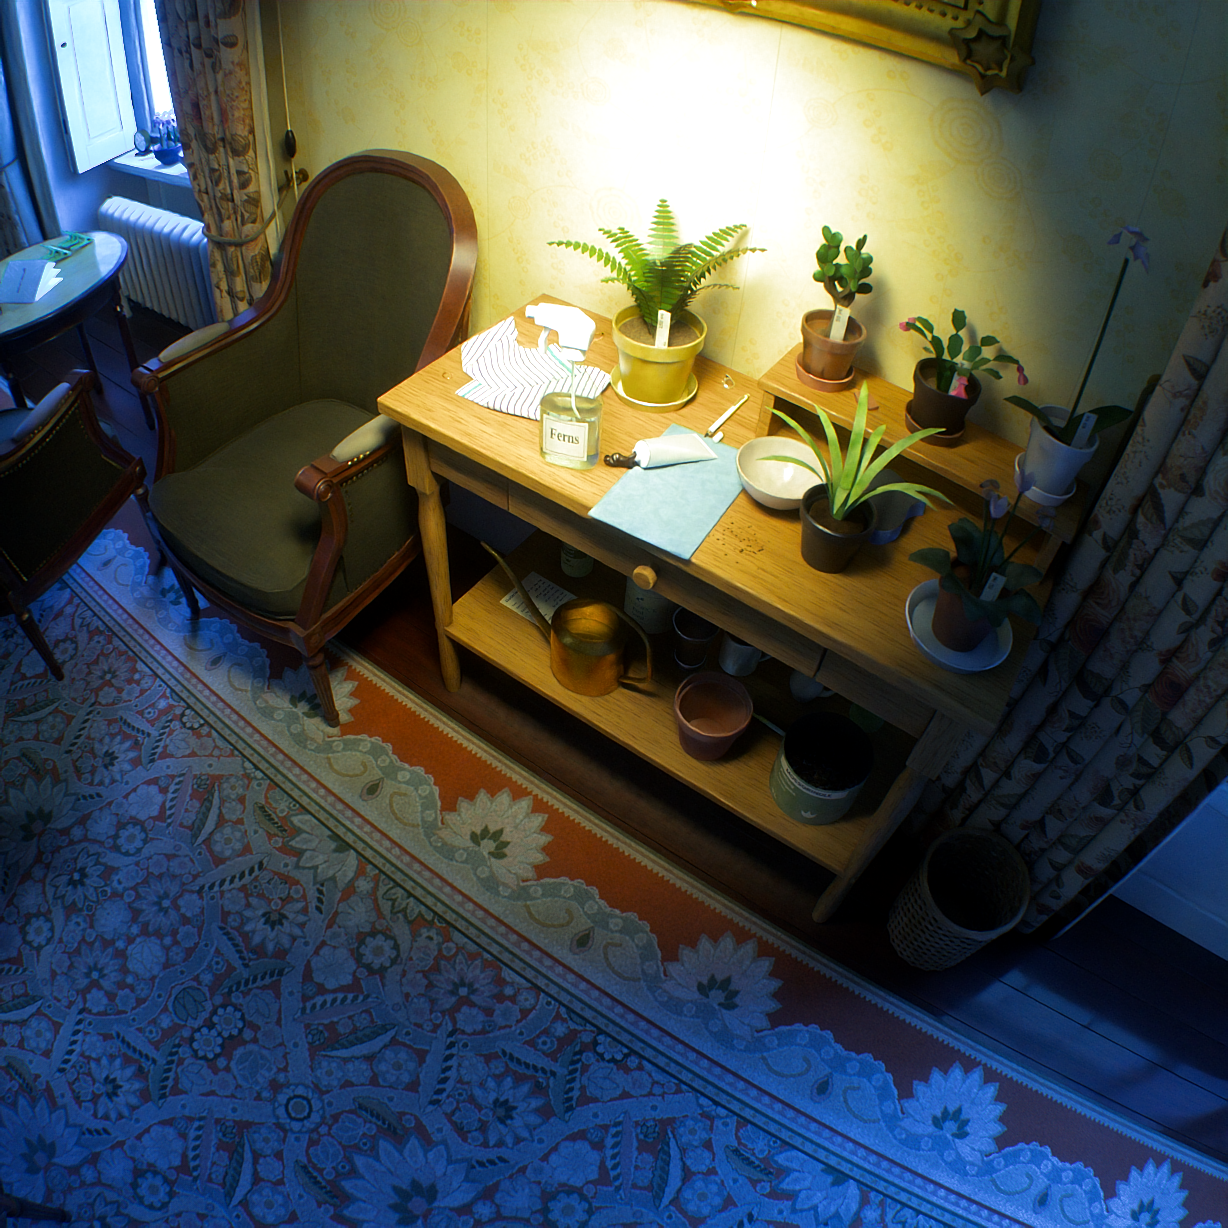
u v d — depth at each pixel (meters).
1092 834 1.310
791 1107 1.345
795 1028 1.444
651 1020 1.452
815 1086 1.370
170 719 1.797
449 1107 1.326
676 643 1.657
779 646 1.171
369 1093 1.329
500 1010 1.451
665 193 1.287
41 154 2.392
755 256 1.271
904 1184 1.238
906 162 1.024
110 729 1.766
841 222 1.146
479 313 1.714
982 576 0.993
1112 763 1.202
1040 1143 1.266
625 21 1.106
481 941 1.536
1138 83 0.749
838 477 1.072
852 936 1.569
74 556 1.723
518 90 1.298
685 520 1.168
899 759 1.575
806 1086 1.371
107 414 2.510
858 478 1.068
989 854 1.485
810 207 1.159
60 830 1.592
